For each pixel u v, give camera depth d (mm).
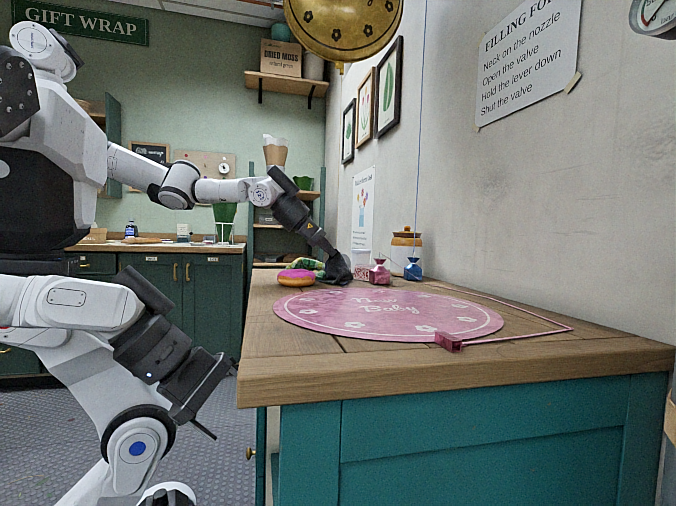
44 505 1209
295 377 341
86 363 669
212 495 1279
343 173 2356
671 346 469
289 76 2657
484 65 884
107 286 456
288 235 3025
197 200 959
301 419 353
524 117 754
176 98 2728
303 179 2558
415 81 1286
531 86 730
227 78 2806
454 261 1014
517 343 465
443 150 1083
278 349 407
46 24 2475
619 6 558
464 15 983
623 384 457
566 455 448
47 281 422
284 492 354
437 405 390
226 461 1468
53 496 1250
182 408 506
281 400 340
